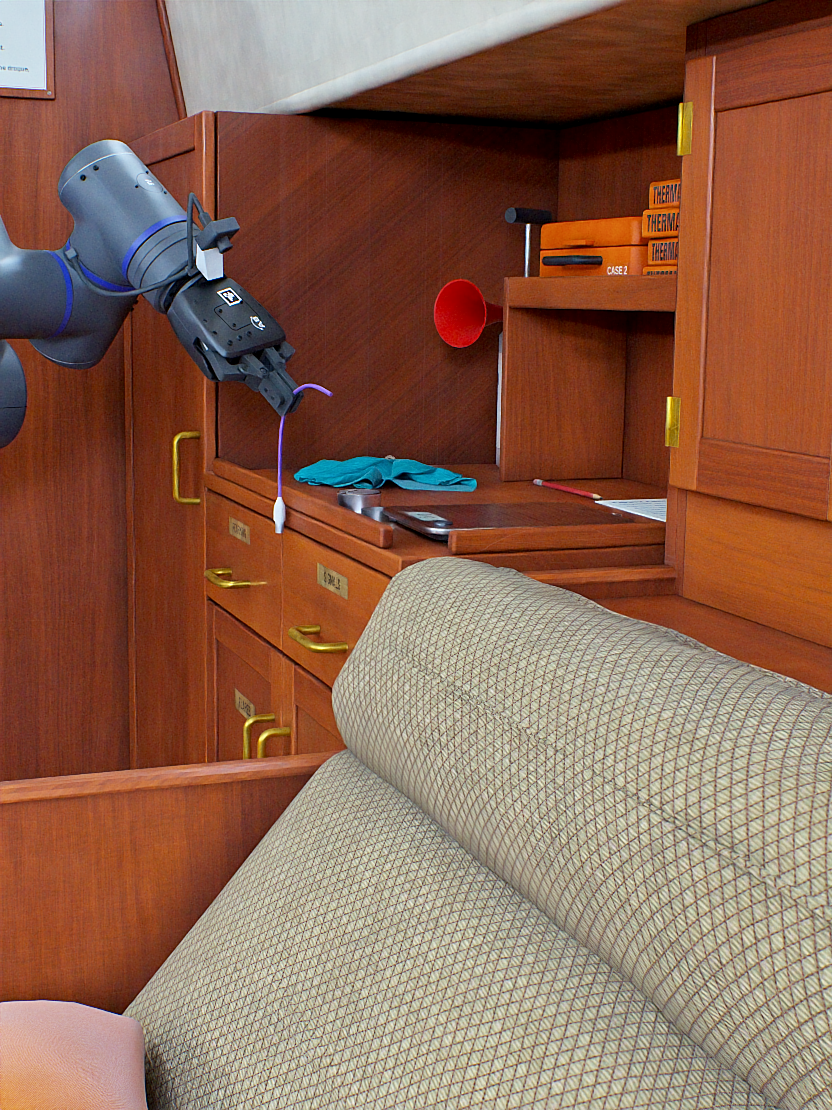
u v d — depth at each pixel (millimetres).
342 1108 1003
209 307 1726
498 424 2192
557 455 2072
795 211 1274
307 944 1172
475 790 1070
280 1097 1065
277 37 2087
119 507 2685
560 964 963
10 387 2095
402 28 1693
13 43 2503
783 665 1216
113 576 2699
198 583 2195
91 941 1352
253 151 2090
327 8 1889
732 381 1371
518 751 1033
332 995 1102
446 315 2102
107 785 1332
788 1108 759
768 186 1308
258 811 1388
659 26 1454
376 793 1282
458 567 1330
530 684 1064
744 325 1350
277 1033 1122
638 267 1771
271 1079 1088
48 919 1336
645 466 2054
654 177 2000
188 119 2132
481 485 2011
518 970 980
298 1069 1072
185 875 1373
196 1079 1163
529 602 1185
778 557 1339
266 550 1863
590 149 2157
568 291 1853
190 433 2145
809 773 806
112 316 1841
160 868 1364
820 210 1243
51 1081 1013
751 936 771
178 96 2603
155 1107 1194
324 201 2134
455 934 1052
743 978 769
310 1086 1048
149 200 1753
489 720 1084
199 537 2178
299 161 2114
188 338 1725
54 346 1858
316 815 1308
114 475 2673
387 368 2203
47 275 1770
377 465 2055
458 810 1103
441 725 1138
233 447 2142
